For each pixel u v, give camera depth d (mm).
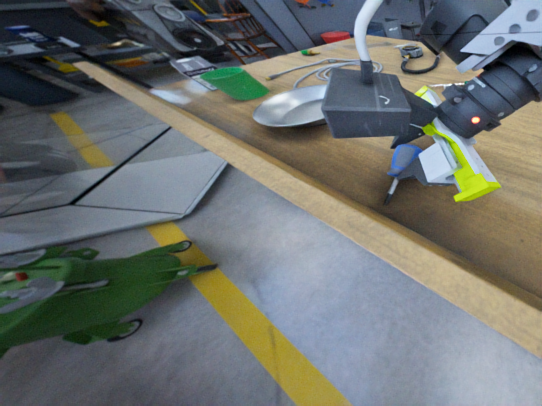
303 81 420
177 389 535
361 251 804
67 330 508
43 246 799
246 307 667
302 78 425
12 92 1581
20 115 1586
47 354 584
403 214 185
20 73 1597
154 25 862
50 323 472
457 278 92
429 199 198
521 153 249
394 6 2889
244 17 2112
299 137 274
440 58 538
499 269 151
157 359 577
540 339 76
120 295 564
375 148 256
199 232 863
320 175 222
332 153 249
